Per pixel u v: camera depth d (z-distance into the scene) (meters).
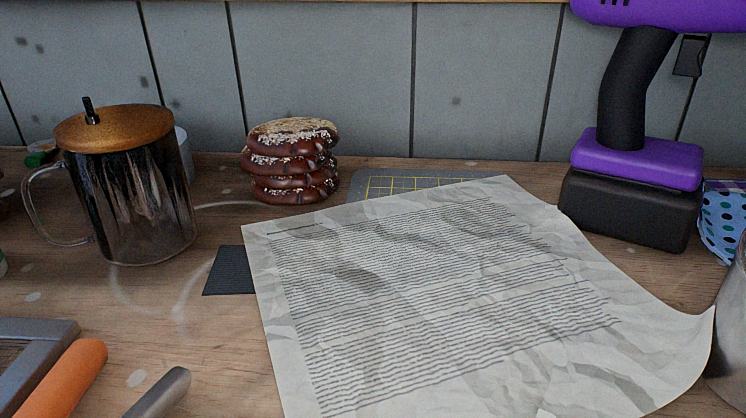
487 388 0.321
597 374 0.330
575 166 0.453
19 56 0.598
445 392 0.319
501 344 0.350
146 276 0.423
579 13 0.408
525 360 0.338
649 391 0.316
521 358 0.340
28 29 0.579
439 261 0.431
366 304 0.385
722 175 0.568
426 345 0.350
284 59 0.571
